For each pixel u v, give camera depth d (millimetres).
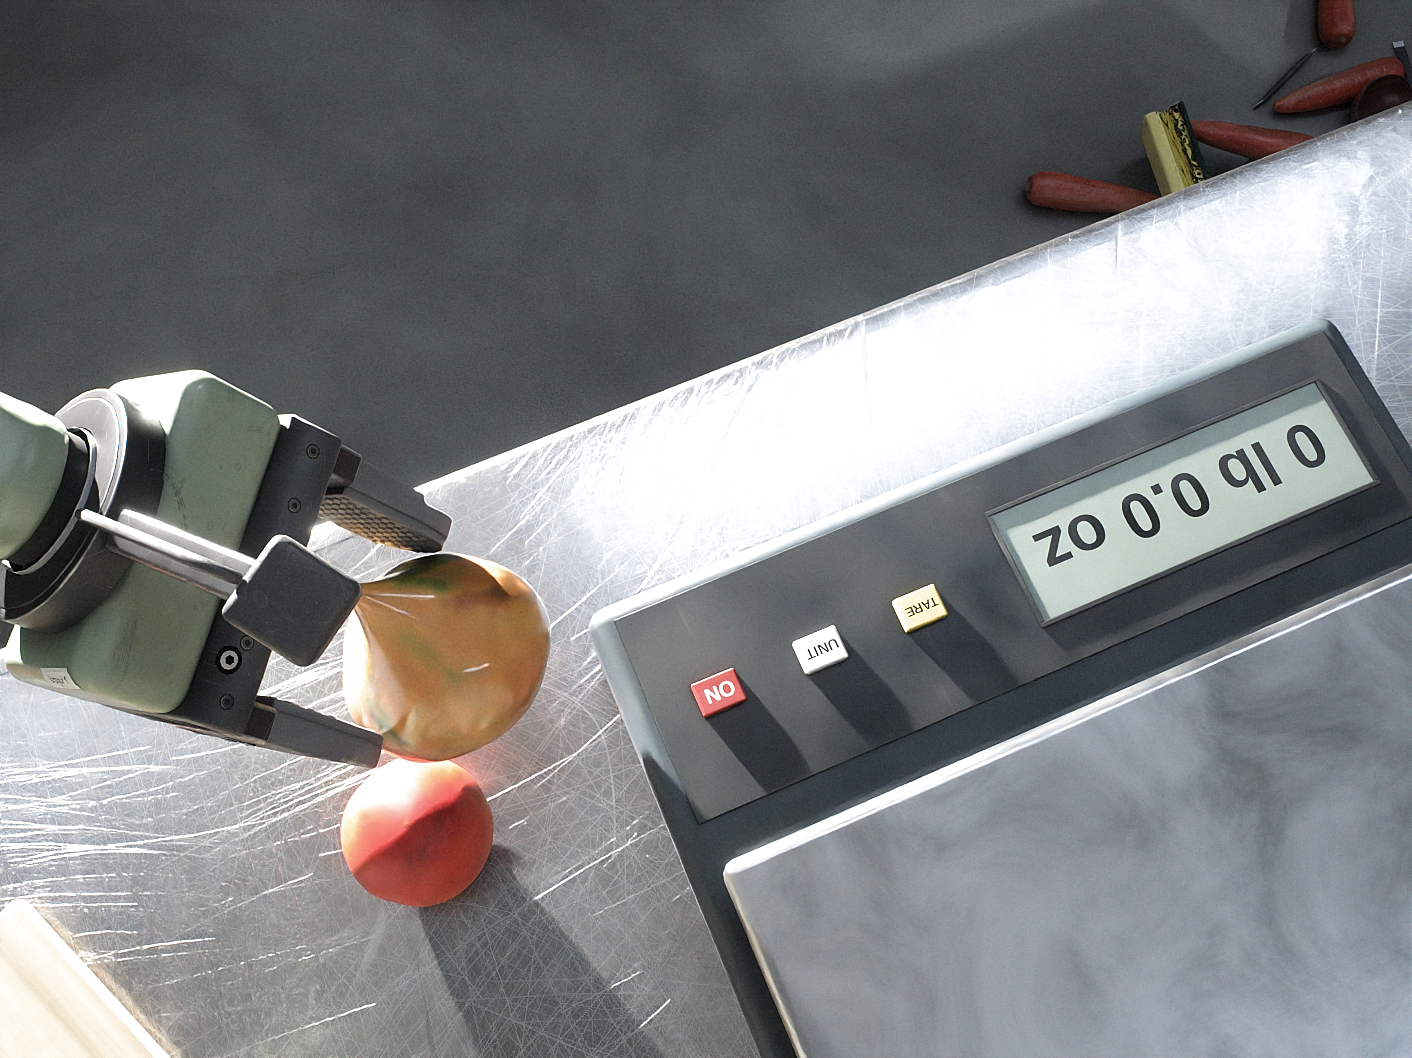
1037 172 1497
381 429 1444
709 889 461
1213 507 499
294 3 1605
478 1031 513
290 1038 512
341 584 309
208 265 1502
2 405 346
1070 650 484
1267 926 418
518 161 1540
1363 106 1531
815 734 475
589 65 1578
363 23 1596
